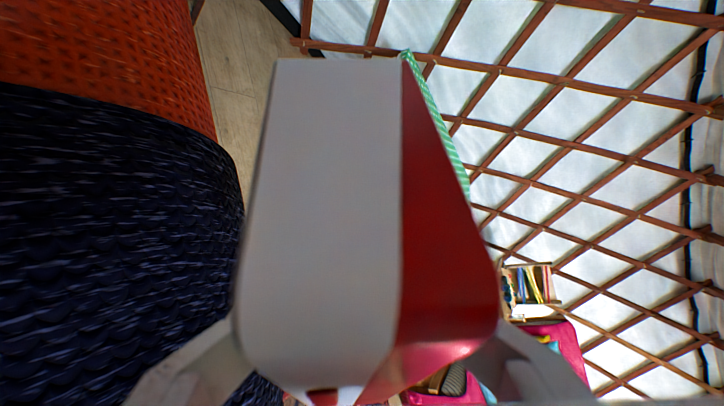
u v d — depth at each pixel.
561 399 0.053
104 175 0.169
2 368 0.127
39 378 0.135
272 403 0.253
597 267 2.055
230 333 0.075
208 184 0.228
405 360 0.051
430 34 1.326
